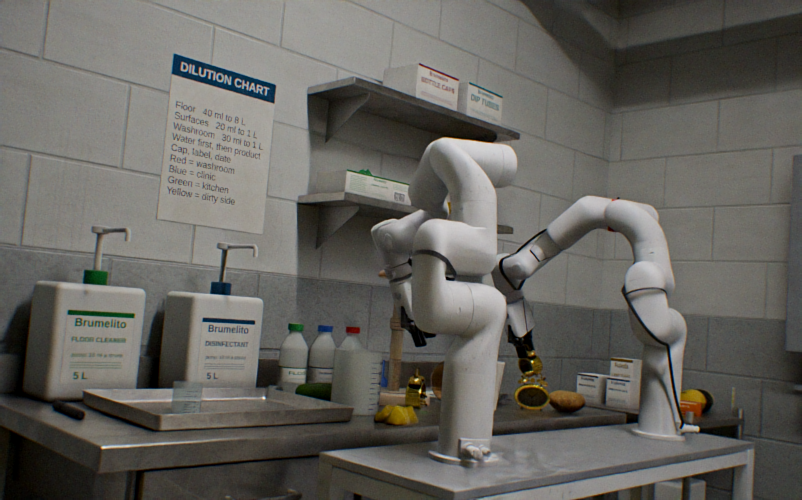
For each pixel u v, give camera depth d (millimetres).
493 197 1455
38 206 1692
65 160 1731
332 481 1355
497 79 2757
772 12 2841
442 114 2278
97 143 1780
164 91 1892
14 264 1658
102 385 1615
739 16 2928
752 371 2754
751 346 2765
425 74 2263
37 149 1690
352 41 2299
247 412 1445
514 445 1626
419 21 2490
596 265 3193
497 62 2757
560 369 3021
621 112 3242
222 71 1999
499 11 2764
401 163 2437
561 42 3023
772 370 2706
